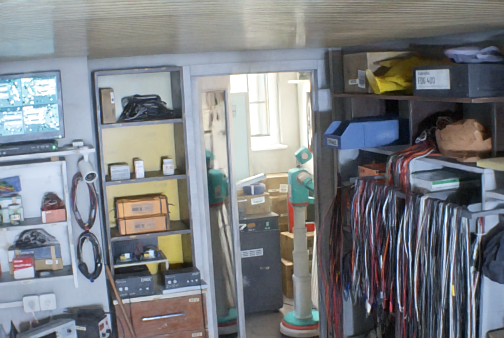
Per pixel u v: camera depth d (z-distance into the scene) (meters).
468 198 2.706
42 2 1.218
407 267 2.453
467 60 2.501
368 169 3.051
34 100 3.132
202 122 4.201
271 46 3.664
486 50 2.445
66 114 3.346
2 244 3.317
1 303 3.341
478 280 2.373
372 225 2.676
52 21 1.587
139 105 3.660
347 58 3.403
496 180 2.348
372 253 2.699
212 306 4.325
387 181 2.836
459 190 2.687
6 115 3.100
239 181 6.243
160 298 3.631
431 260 2.385
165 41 2.680
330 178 4.315
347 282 3.435
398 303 2.679
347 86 3.440
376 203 2.671
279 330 5.791
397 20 2.155
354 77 3.343
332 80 4.228
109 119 3.610
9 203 3.233
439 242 2.223
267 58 4.096
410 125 2.941
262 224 6.060
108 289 3.944
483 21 2.243
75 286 3.250
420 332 2.398
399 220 2.590
